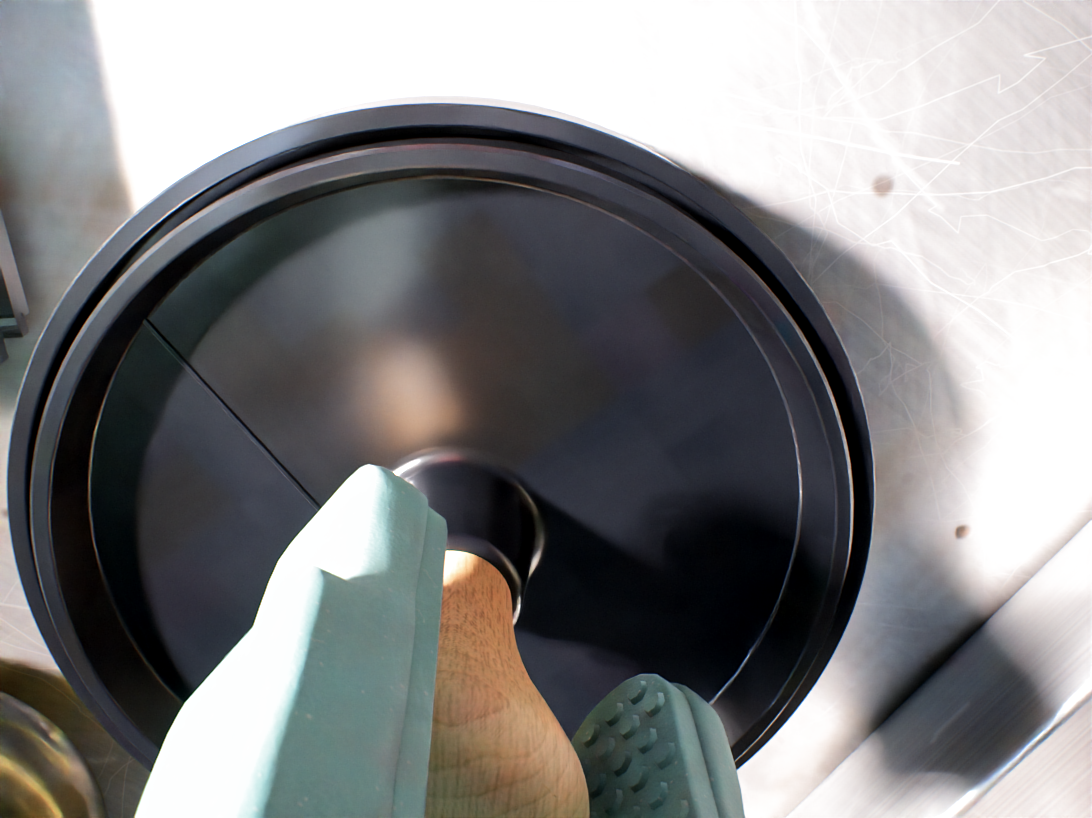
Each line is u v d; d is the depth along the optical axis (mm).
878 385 182
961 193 169
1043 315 179
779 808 220
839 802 206
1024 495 193
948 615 203
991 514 194
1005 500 193
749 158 165
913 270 174
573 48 157
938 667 207
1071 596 186
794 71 160
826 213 169
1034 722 178
